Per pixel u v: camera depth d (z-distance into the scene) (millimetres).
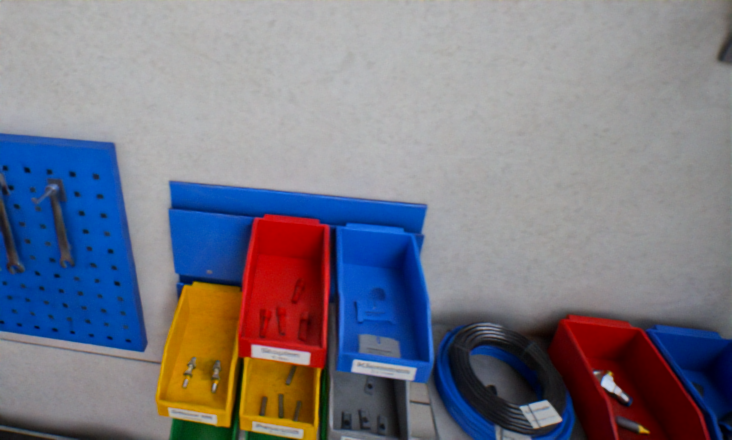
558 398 551
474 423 549
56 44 588
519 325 683
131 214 704
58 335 847
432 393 610
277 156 613
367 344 535
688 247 578
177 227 673
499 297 664
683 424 536
